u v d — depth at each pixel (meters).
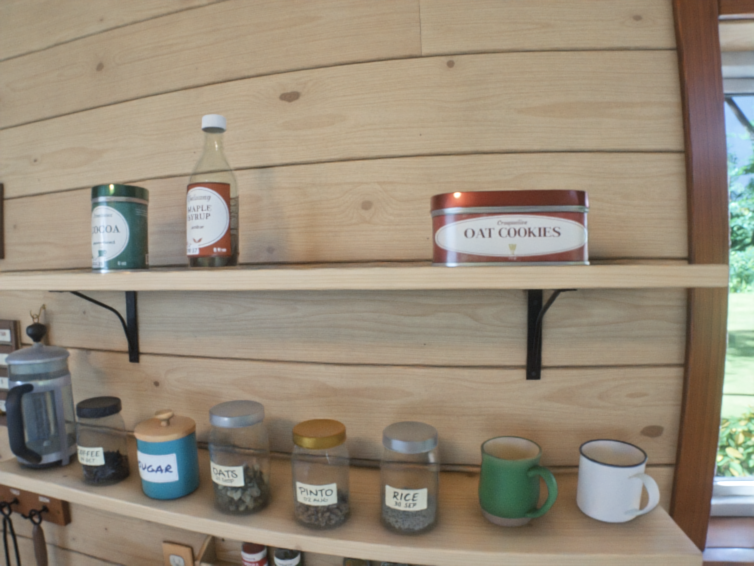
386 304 0.651
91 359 0.772
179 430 0.554
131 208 0.549
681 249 0.561
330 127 0.657
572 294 0.596
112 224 0.534
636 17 0.555
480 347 0.626
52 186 0.777
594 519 0.472
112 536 0.788
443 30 0.615
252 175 0.686
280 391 0.692
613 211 0.579
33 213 0.790
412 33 0.624
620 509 0.455
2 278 0.554
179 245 0.718
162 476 0.532
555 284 0.407
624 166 0.572
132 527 0.775
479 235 0.440
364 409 0.665
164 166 0.719
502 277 0.417
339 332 0.668
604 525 0.457
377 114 0.641
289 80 0.667
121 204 0.538
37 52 0.777
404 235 0.641
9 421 0.527
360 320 0.660
